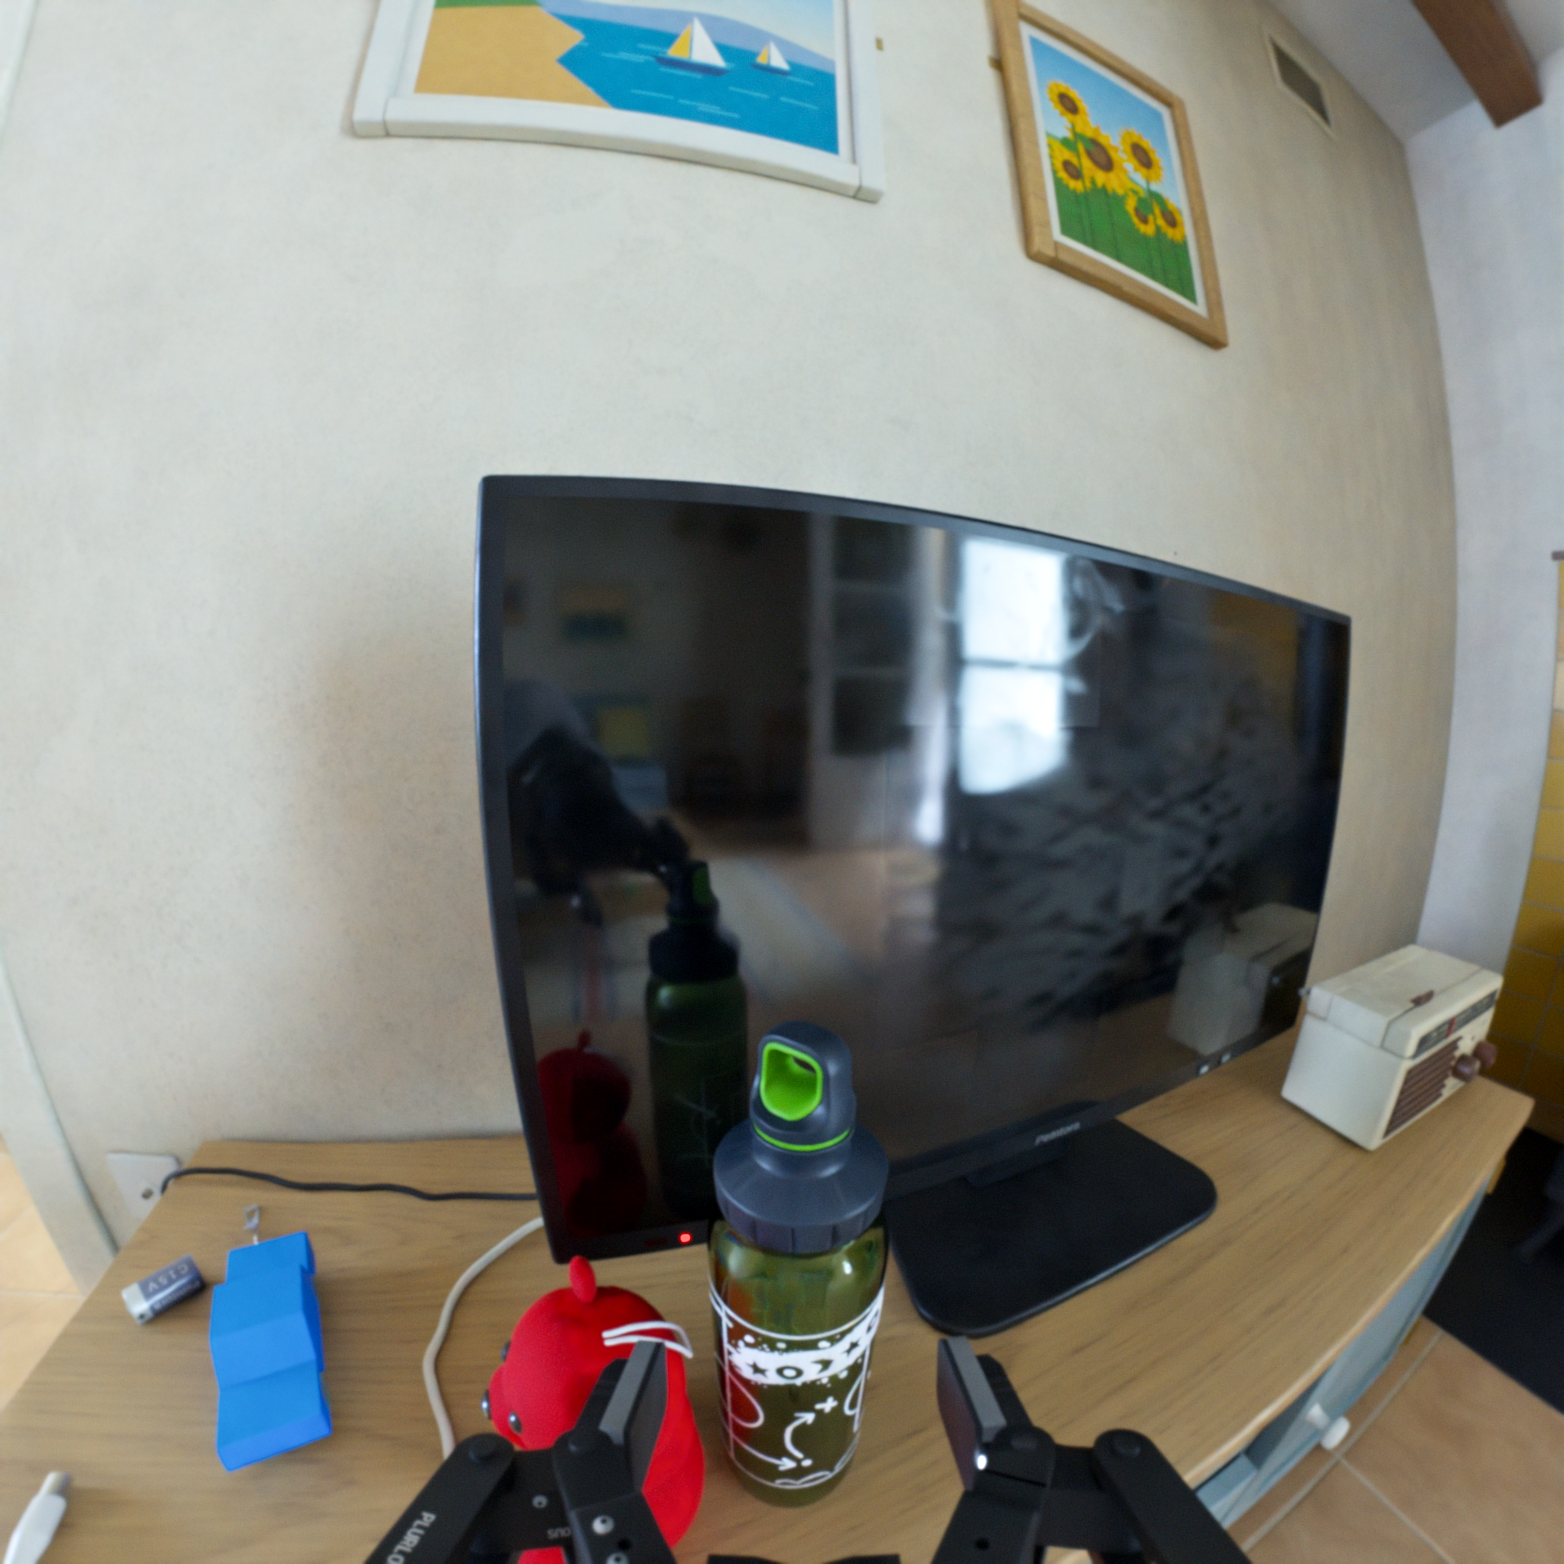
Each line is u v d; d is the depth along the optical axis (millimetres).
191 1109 400
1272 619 398
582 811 266
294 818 412
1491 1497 298
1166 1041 420
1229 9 596
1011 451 557
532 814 259
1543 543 792
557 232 403
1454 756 1028
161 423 331
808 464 499
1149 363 602
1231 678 387
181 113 277
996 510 559
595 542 252
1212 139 606
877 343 500
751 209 446
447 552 424
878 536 290
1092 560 332
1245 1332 257
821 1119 179
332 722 413
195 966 394
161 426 331
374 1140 458
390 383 387
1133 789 365
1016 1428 81
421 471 407
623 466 454
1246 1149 420
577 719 260
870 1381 270
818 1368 175
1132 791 365
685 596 267
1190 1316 279
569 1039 277
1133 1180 400
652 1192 302
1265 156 648
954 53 472
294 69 299
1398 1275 259
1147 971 397
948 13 461
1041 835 344
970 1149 368
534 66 355
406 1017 457
